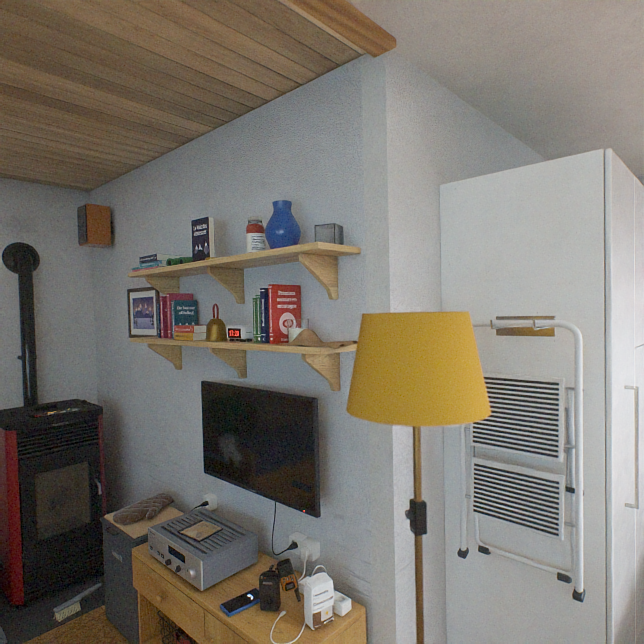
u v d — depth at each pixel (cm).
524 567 161.5
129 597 214.4
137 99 186.2
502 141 224.9
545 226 152.6
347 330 166.9
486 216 166.0
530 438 146.9
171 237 248.9
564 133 233.5
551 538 155.0
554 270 151.2
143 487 283.2
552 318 151.8
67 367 313.0
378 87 153.7
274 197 191.1
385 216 153.7
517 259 159.1
